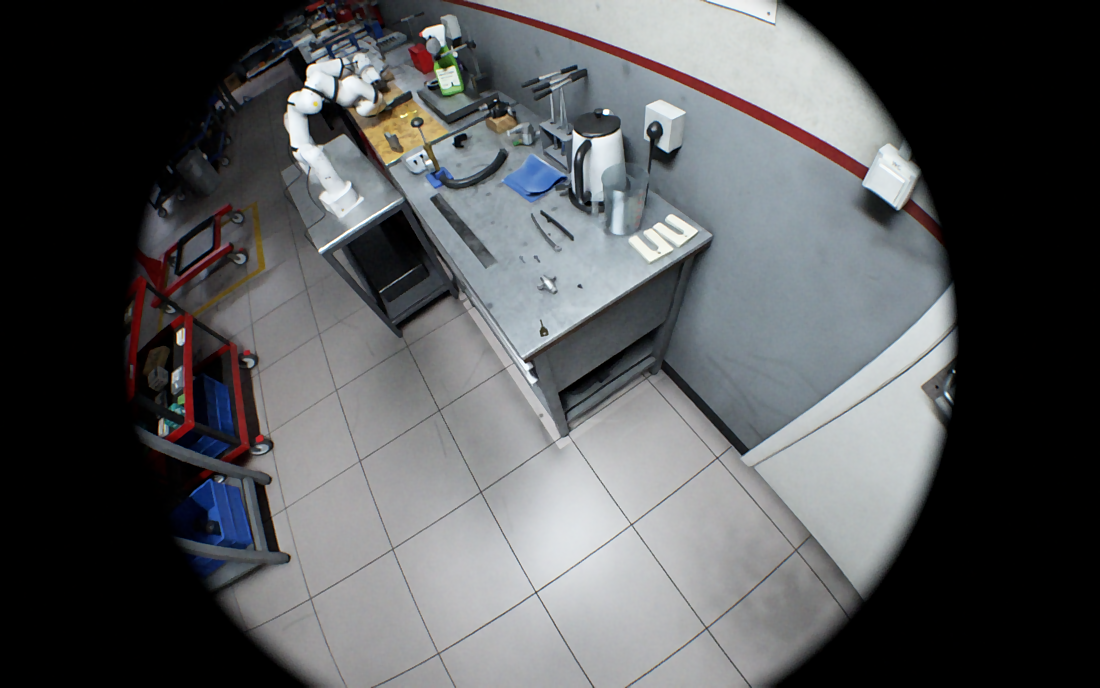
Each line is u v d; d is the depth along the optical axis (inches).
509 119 50.42
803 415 37.46
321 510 62.54
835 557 45.49
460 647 49.11
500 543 55.95
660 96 31.50
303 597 55.09
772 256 30.99
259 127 161.83
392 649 49.85
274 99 180.70
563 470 60.14
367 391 73.69
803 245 27.48
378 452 66.66
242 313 92.48
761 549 49.54
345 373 76.82
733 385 48.12
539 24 39.41
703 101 27.91
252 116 174.70
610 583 50.87
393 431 68.36
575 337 38.79
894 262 21.26
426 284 77.87
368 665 48.83
